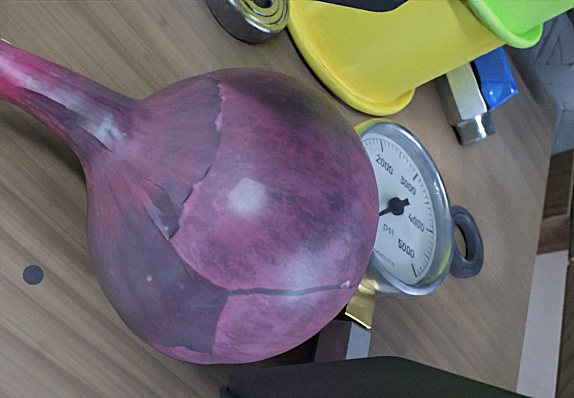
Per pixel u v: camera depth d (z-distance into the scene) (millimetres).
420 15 209
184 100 119
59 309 140
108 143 112
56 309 139
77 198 150
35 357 133
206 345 117
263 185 108
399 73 236
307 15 230
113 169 112
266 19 209
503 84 299
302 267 112
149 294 112
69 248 145
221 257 107
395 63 230
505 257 328
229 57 206
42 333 135
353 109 255
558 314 630
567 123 480
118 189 112
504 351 297
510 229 343
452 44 218
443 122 316
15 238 136
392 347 230
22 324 133
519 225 354
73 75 111
